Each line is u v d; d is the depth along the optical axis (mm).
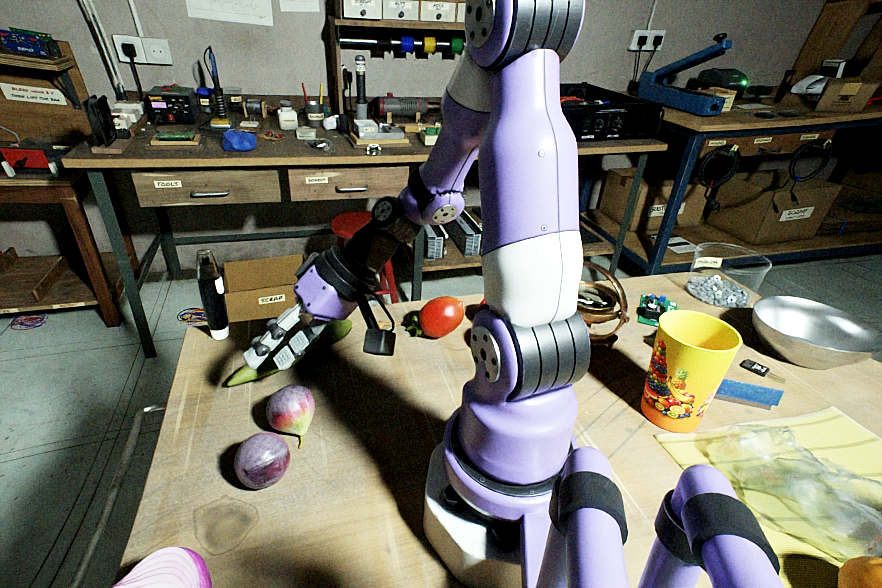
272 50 2161
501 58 317
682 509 189
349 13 1906
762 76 2914
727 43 2066
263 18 2097
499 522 423
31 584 1267
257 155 1642
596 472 187
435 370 669
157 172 1607
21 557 1316
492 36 312
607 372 686
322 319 533
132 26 2005
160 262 2473
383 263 528
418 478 521
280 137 1839
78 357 1923
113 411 1696
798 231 2659
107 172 2165
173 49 2070
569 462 202
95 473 1494
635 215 2660
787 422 625
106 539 1333
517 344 344
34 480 1483
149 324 2117
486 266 353
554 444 382
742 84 2490
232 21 2074
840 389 689
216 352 682
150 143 1636
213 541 457
